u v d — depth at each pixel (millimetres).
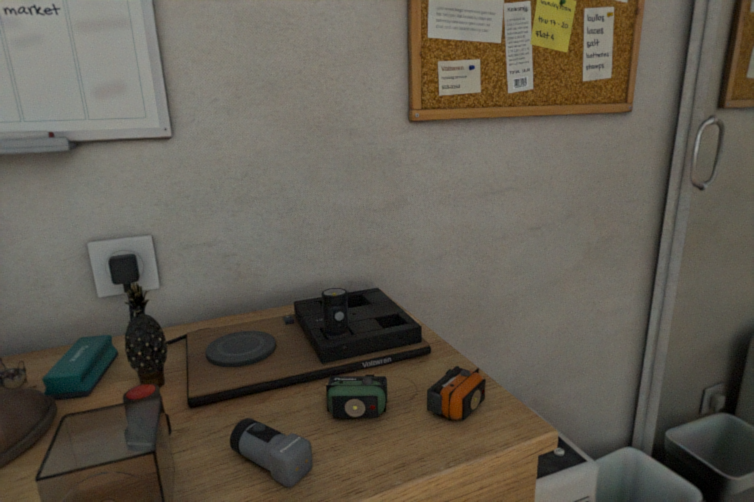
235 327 698
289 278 827
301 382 577
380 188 852
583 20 922
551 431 483
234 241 774
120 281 690
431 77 827
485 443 469
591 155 1029
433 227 916
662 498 1190
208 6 677
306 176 794
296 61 743
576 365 1179
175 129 700
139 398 455
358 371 603
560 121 973
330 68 766
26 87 609
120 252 703
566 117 977
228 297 793
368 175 837
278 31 722
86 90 635
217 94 710
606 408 1270
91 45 625
